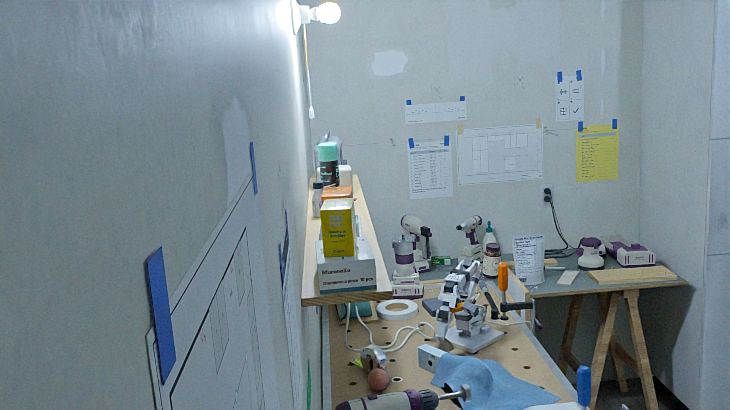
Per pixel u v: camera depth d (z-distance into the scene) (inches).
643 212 136.22
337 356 85.67
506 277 87.38
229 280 18.06
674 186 123.14
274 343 28.96
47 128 7.10
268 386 25.15
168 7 13.38
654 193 130.96
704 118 111.66
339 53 127.57
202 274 14.50
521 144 133.51
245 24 27.48
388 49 128.02
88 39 8.58
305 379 49.32
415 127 131.47
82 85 8.23
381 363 78.57
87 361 7.69
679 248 123.12
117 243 9.09
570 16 128.99
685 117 117.52
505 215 136.41
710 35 108.08
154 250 10.92
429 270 130.21
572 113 132.89
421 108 130.66
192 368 12.83
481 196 135.25
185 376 12.21
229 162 19.86
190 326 12.94
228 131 20.16
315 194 75.52
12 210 6.17
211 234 15.93
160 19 12.62
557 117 132.85
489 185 134.88
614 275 119.32
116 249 9.02
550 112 132.62
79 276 7.65
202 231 15.04
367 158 132.11
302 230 63.30
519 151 133.78
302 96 96.15
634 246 124.88
